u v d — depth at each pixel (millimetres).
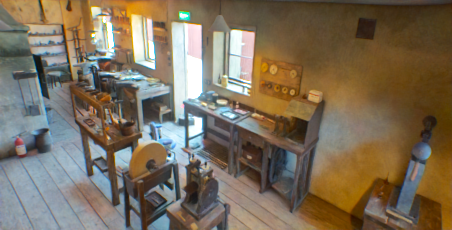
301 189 3606
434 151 2729
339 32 3116
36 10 7272
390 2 2332
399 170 2997
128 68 6882
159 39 5661
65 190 3644
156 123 5852
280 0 3487
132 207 3010
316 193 3834
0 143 4237
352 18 2984
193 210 2298
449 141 2632
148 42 6743
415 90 2721
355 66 3078
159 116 5769
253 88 4173
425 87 2658
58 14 7660
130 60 6687
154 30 5776
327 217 3460
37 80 4380
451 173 2685
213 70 4761
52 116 5886
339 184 3553
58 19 7686
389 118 2951
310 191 3898
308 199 3767
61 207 3343
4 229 3040
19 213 3239
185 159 4540
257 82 4120
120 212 3328
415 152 2000
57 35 7775
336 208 3631
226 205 2266
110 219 3212
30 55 4231
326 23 3196
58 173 3987
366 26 2895
